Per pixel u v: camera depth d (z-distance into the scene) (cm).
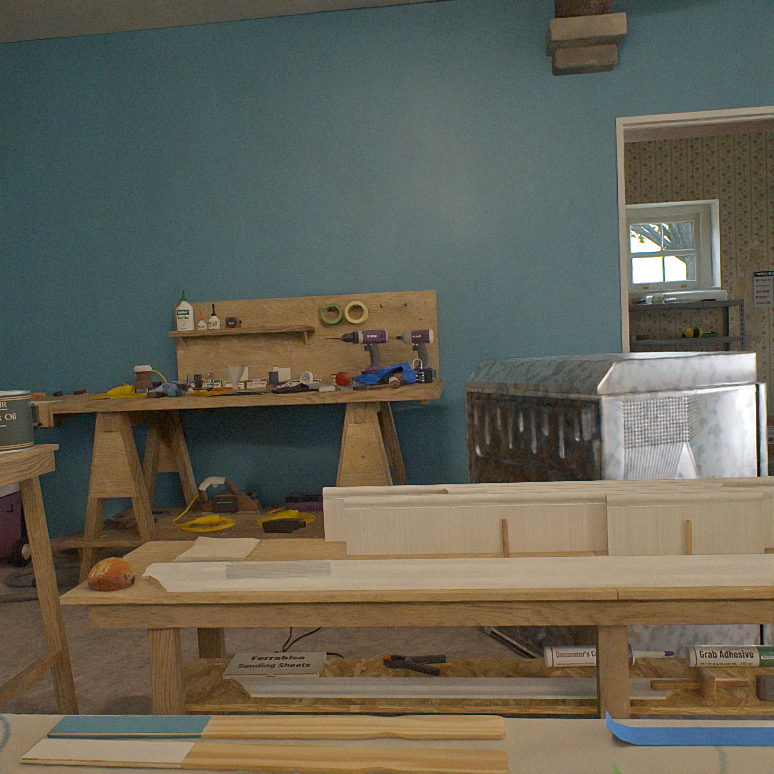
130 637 283.7
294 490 394.3
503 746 53.0
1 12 362.0
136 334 398.4
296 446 392.8
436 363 374.8
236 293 391.4
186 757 52.7
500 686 175.9
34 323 404.1
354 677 183.8
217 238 390.8
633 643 209.6
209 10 370.0
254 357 384.4
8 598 330.1
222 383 375.8
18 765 53.4
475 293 378.4
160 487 402.0
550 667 188.0
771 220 644.6
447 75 373.7
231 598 164.2
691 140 647.7
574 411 215.3
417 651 258.6
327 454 391.3
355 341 352.2
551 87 368.7
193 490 383.8
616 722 55.6
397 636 272.7
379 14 375.4
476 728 54.8
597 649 163.7
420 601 162.4
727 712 164.7
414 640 268.3
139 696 234.1
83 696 235.9
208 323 385.9
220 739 55.7
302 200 384.9
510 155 372.7
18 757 54.5
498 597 158.0
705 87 361.2
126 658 264.1
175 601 165.6
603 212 369.6
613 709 163.2
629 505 179.5
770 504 179.8
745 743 51.9
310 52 380.1
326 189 383.3
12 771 52.7
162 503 402.4
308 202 384.7
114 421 325.5
